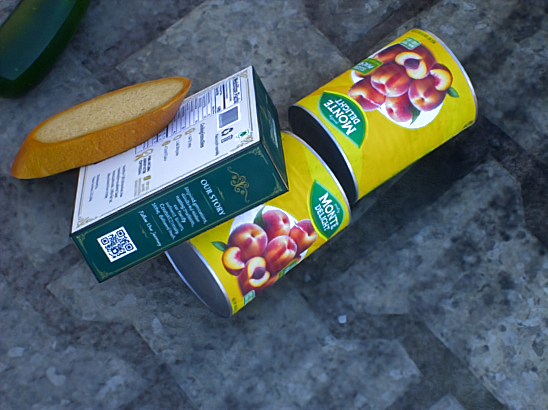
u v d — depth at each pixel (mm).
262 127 926
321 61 1096
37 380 983
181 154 940
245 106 956
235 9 1122
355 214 1035
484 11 1113
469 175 1045
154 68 1100
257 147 900
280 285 1010
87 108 1030
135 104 995
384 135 983
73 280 1018
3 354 993
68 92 1093
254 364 983
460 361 980
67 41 1085
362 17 1114
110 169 977
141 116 970
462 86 1000
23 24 1063
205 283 970
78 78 1099
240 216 951
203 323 999
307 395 971
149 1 1129
